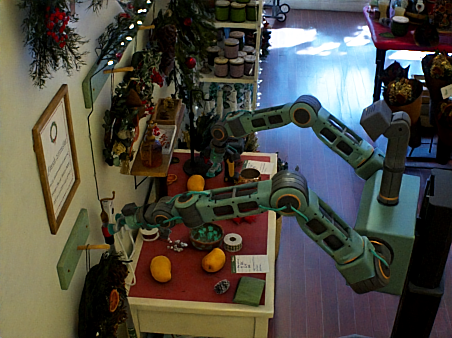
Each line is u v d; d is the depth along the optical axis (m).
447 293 3.136
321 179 4.027
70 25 1.520
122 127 1.803
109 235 1.847
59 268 1.498
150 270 2.219
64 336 1.573
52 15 1.195
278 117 2.160
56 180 1.467
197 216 1.628
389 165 1.787
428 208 1.756
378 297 3.125
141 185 2.536
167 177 2.457
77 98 1.618
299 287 3.195
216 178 2.713
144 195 2.609
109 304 1.580
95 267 1.706
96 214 1.861
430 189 1.918
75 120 1.611
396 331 2.025
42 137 1.358
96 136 1.823
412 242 1.735
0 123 1.139
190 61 2.850
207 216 1.623
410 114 3.848
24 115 1.258
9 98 1.175
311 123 2.100
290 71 5.429
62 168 1.508
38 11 1.169
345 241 1.626
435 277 1.852
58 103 1.428
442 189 1.785
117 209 2.132
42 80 1.234
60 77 1.471
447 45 4.054
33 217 1.335
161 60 2.402
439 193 1.768
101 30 1.810
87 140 1.731
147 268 2.228
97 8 1.751
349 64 5.575
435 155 4.246
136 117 1.832
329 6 6.807
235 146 2.575
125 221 1.759
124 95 1.812
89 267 1.666
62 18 1.166
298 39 6.070
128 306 2.017
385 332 2.923
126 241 2.294
